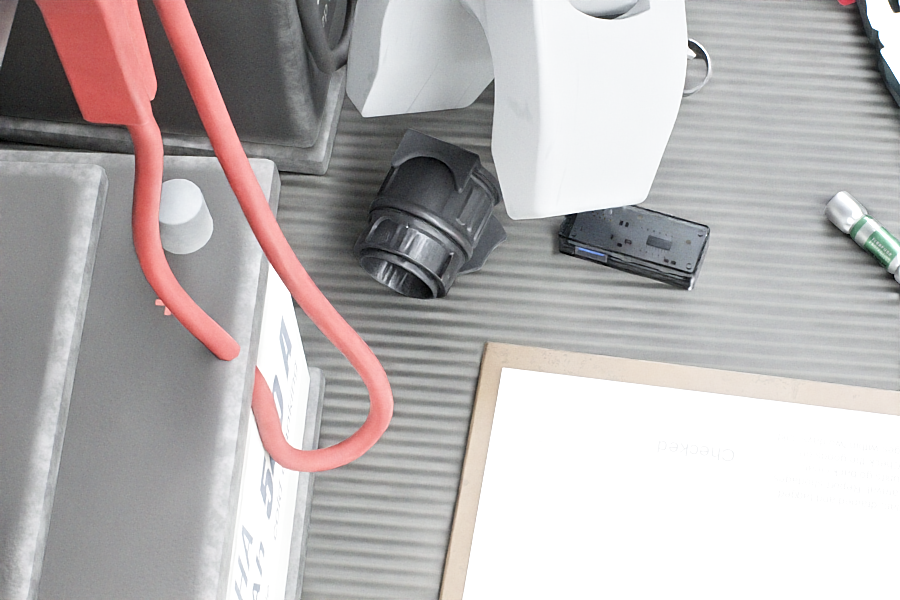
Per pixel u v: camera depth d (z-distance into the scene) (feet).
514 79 2.583
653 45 2.680
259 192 2.157
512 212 2.655
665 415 2.856
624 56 2.644
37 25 2.885
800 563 2.748
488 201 2.874
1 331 2.323
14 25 2.893
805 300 2.946
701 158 3.062
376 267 2.913
